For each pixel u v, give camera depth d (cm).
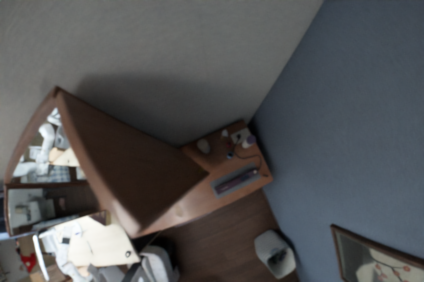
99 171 5.9
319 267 50.6
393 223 11.2
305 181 49.7
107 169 6.7
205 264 114.3
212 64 24.0
